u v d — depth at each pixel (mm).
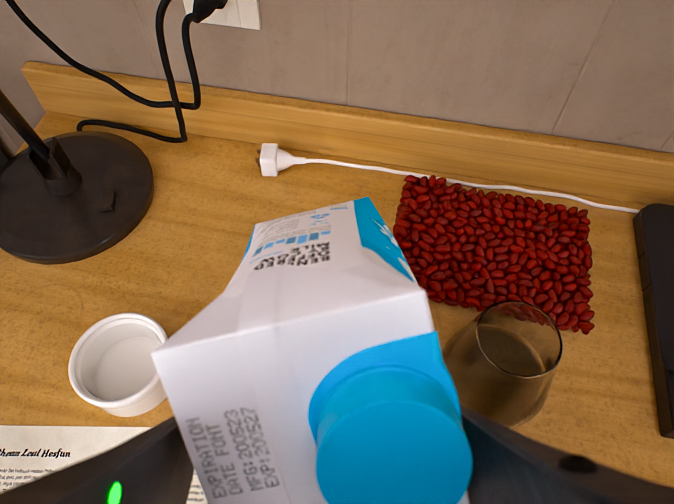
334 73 498
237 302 120
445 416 95
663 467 392
